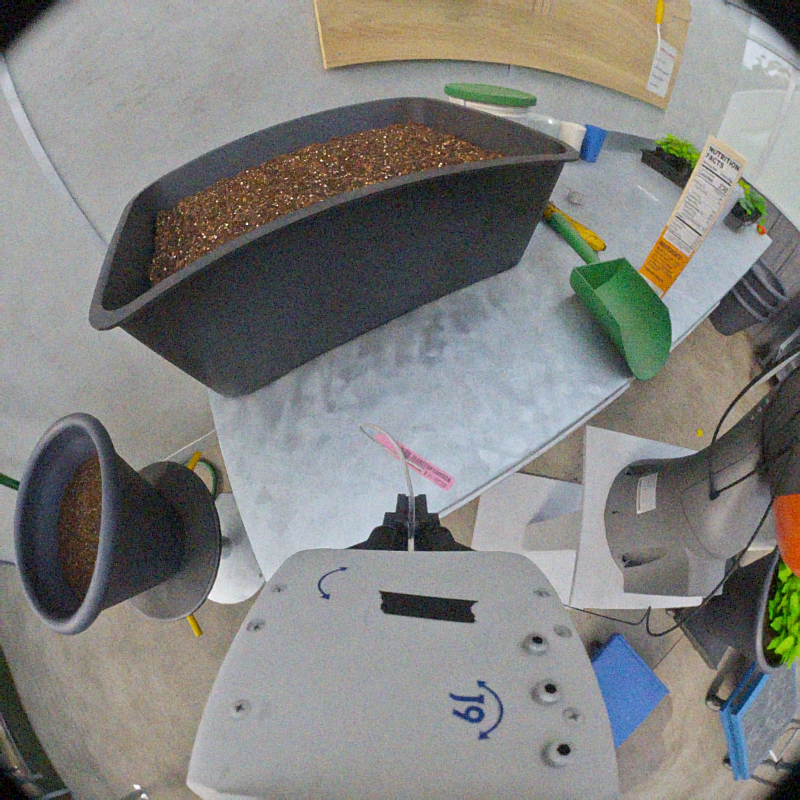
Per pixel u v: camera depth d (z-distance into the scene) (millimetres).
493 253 380
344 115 403
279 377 372
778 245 867
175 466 787
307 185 329
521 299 412
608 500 454
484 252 368
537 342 378
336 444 331
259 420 348
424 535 147
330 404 352
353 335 382
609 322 334
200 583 643
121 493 439
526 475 1118
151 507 552
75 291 444
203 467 1200
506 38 373
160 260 298
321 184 313
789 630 251
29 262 304
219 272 204
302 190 323
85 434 506
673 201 630
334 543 286
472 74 477
